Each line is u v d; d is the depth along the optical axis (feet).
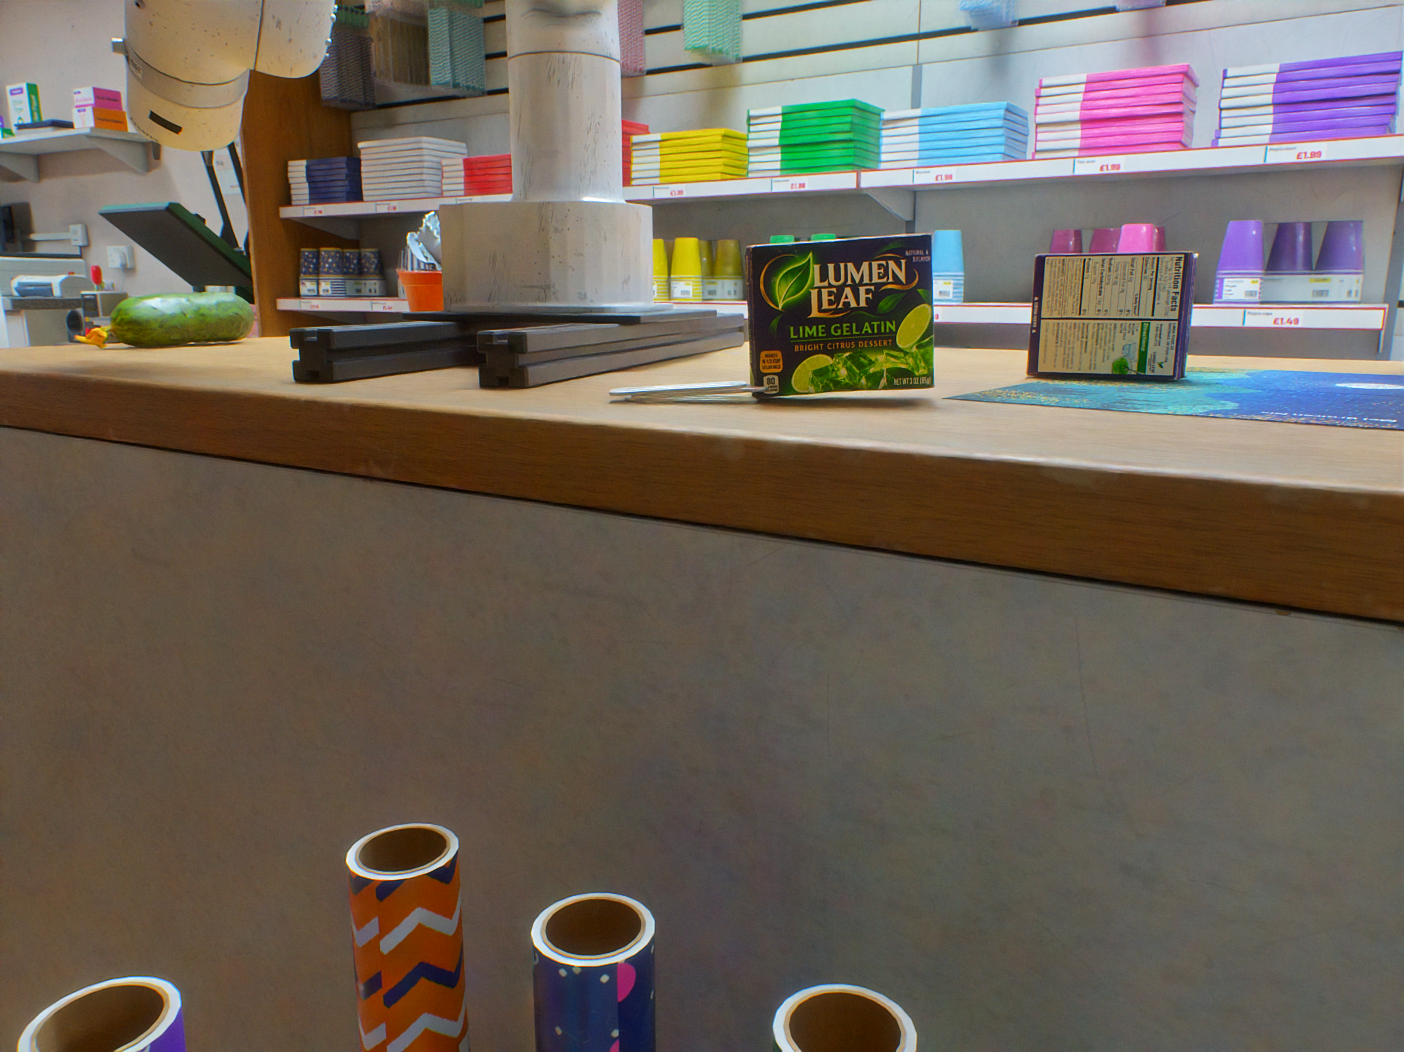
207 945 2.263
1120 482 1.073
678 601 1.413
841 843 1.343
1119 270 1.996
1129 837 1.141
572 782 1.584
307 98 11.007
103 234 14.536
